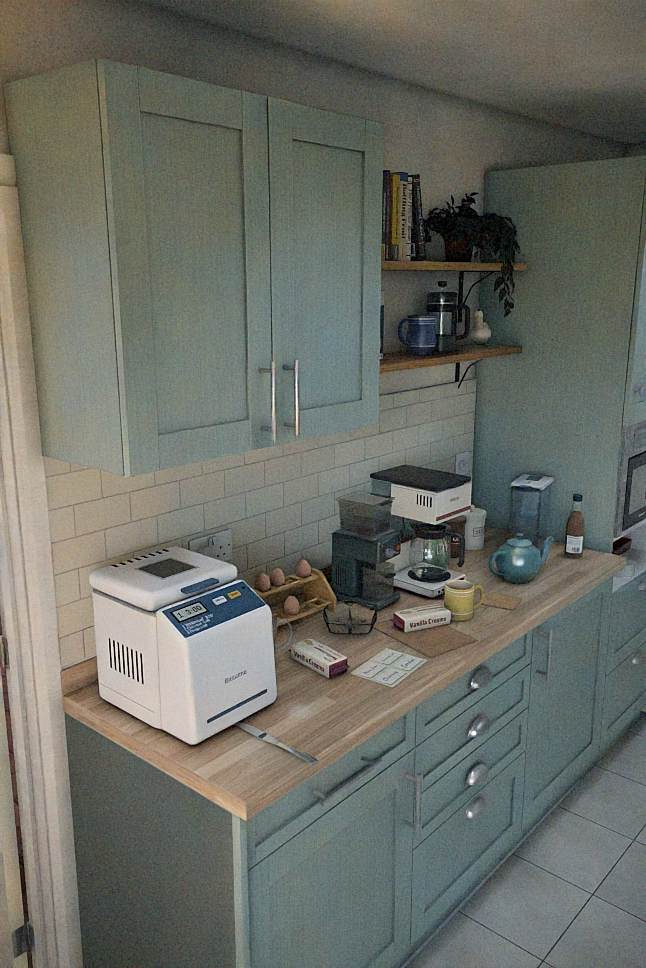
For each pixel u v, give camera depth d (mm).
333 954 1889
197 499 2110
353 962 1960
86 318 1550
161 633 1653
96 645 1827
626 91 2647
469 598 2269
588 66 2326
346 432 2528
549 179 2747
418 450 2845
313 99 2211
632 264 2622
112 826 1844
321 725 1755
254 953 1653
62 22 1656
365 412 2073
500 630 2223
